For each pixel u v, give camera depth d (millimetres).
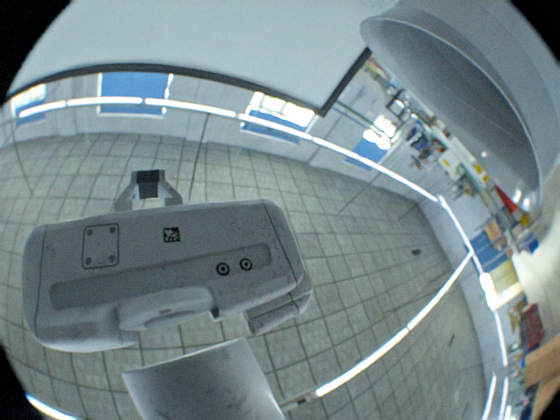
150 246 86
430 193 10815
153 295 64
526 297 4136
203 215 114
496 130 156
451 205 9536
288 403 785
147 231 89
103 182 2389
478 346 6310
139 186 111
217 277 100
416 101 1223
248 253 119
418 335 4223
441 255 8945
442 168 9070
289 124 4869
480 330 6740
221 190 3782
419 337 4196
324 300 3496
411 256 6506
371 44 163
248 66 542
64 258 50
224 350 66
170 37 330
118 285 68
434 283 6490
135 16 186
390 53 177
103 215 77
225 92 3521
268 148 5330
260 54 512
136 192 110
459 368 4321
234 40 434
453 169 2537
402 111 1485
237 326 2487
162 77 2643
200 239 105
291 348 2652
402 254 6169
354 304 3792
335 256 4344
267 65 560
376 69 1772
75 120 2031
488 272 7078
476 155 204
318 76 653
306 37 486
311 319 3129
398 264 5640
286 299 126
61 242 52
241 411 51
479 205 7858
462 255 8775
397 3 69
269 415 58
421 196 11404
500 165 158
